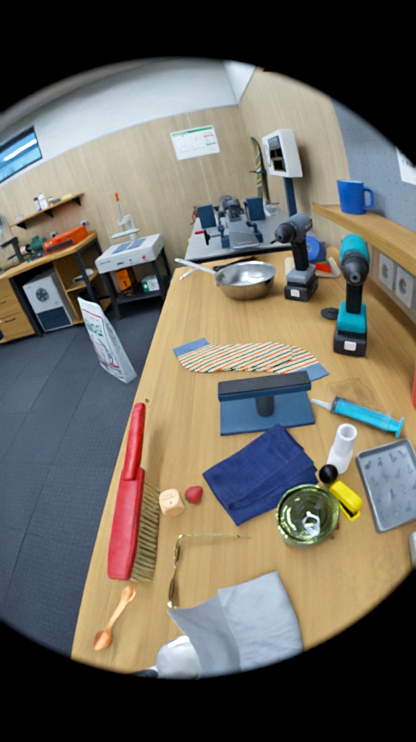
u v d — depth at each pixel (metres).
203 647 0.163
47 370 2.658
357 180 0.620
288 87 0.746
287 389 0.428
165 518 0.379
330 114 0.574
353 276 0.386
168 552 0.336
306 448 0.409
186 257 1.233
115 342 1.984
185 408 0.546
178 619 0.193
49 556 1.179
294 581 0.261
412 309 0.554
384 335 0.553
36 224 3.034
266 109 1.242
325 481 0.334
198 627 0.191
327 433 0.417
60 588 1.026
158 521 0.377
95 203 2.865
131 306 3.314
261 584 0.256
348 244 0.421
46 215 2.960
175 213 2.892
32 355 3.024
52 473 1.635
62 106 2.052
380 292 0.695
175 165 2.547
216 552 0.322
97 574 0.323
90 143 2.400
